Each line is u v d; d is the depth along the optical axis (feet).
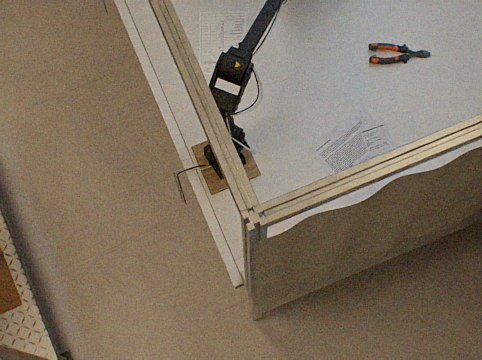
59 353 11.637
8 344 11.019
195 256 11.918
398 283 11.817
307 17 9.817
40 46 12.619
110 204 12.088
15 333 11.049
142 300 11.788
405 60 9.619
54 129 12.337
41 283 11.849
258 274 7.121
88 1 12.772
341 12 9.828
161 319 11.729
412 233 8.983
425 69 9.669
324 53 9.720
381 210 6.926
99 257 11.923
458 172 6.558
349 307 11.749
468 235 11.958
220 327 11.700
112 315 11.745
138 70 12.527
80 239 11.981
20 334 11.046
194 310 11.753
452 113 9.553
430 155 5.928
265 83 9.645
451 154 9.449
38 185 12.156
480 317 11.707
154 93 9.638
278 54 9.721
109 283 11.842
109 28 12.675
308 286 11.056
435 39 9.748
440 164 9.425
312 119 9.549
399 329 11.679
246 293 11.800
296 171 9.418
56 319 11.738
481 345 11.624
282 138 9.502
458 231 11.971
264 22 8.160
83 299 11.796
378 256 9.082
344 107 9.577
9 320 11.086
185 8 9.852
